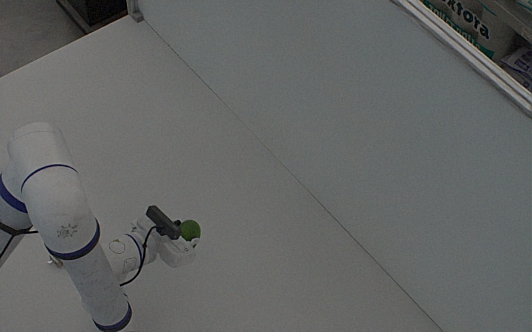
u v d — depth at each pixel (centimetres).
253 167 332.0
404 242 288.2
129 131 342.0
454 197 254.2
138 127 342.9
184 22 343.2
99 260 252.2
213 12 319.9
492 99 221.5
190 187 327.6
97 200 325.1
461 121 235.4
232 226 318.3
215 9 317.6
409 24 233.8
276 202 323.5
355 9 249.9
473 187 244.8
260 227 317.9
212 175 330.3
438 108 240.8
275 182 328.2
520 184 228.2
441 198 259.7
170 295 303.8
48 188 233.6
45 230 233.8
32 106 349.3
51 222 232.1
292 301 301.9
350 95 272.9
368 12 245.7
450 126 240.2
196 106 348.1
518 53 291.8
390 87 254.1
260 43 302.9
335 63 271.3
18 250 314.2
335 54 268.9
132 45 365.8
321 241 314.4
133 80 355.7
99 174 331.3
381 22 243.1
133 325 280.3
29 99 351.2
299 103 300.8
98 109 348.0
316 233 316.2
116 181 329.5
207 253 312.5
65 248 239.6
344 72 269.6
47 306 302.3
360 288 304.2
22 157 240.8
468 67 217.7
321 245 313.5
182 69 358.4
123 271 282.6
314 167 313.6
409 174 267.3
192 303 302.1
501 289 256.9
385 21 241.5
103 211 322.5
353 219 308.6
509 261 247.4
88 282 255.0
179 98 350.4
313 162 312.5
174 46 361.4
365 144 279.3
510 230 240.5
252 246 313.7
